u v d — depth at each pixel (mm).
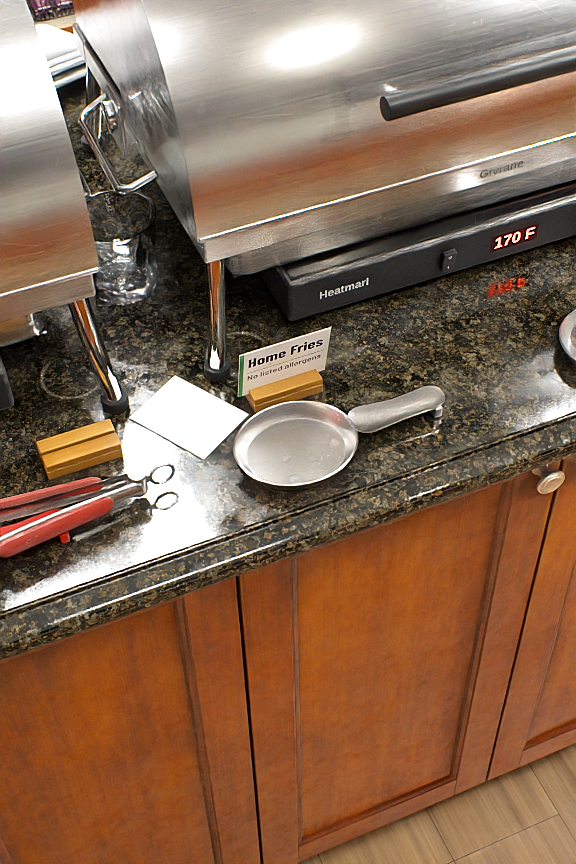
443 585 1276
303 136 1004
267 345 1173
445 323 1189
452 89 983
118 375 1149
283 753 1385
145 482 1026
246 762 1362
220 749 1314
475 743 1597
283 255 1146
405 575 1229
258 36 970
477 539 1237
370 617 1260
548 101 1080
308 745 1414
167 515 1032
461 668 1436
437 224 1197
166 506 1038
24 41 922
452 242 1194
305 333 1183
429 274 1213
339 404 1117
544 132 1101
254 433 1085
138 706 1196
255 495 1045
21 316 1006
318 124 1004
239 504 1038
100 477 1062
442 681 1440
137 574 997
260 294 1224
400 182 1071
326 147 1017
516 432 1089
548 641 1465
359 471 1061
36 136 928
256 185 1011
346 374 1144
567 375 1137
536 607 1386
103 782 1275
